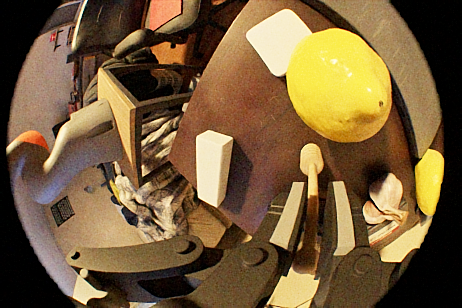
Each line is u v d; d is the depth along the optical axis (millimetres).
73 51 234
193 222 753
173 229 681
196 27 424
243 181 172
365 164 88
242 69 119
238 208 198
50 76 447
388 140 65
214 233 768
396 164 62
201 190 182
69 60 574
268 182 154
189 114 173
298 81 50
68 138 203
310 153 100
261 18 87
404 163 53
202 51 914
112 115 308
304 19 70
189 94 412
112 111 314
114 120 313
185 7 358
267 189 159
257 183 163
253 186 167
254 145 145
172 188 769
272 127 128
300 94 52
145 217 727
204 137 147
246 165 160
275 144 133
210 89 144
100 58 857
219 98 144
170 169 770
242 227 215
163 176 721
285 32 74
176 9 364
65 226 844
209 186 169
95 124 273
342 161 102
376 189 68
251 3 82
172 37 383
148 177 502
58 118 925
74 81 808
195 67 774
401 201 53
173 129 981
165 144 864
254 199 175
